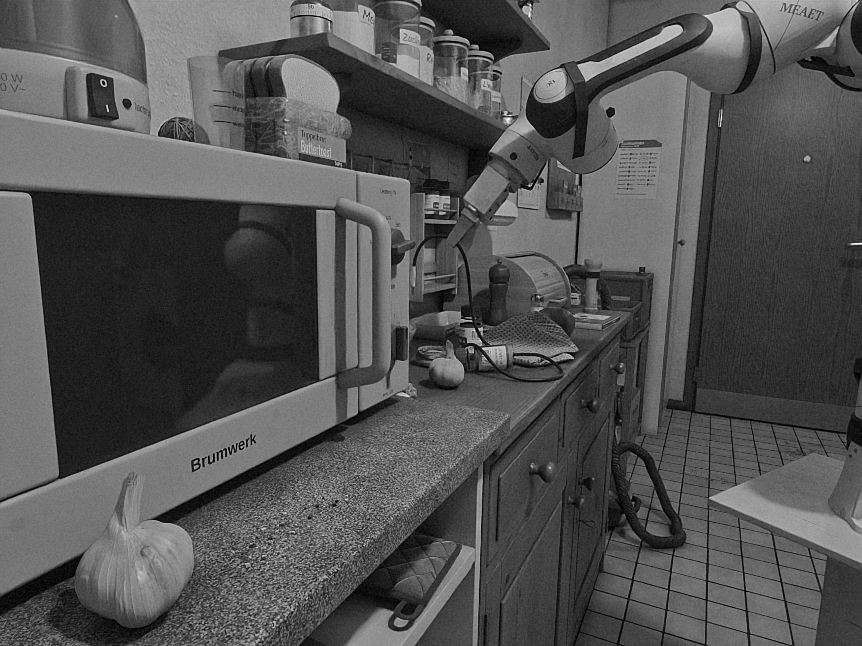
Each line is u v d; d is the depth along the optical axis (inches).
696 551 77.76
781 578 71.99
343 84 34.49
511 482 31.33
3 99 13.78
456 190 64.90
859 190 116.87
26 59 13.85
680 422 130.31
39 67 14.00
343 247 20.53
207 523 15.30
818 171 119.51
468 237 69.28
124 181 12.75
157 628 11.29
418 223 52.75
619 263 119.84
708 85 31.21
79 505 12.46
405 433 22.21
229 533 14.81
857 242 118.25
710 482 99.26
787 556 76.83
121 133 12.61
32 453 11.48
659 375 119.42
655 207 115.16
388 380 24.34
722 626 63.07
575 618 56.43
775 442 118.69
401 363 25.27
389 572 22.06
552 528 43.31
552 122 31.64
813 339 124.17
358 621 20.83
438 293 62.96
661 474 102.27
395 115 47.44
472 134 56.43
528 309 58.11
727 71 30.22
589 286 65.92
